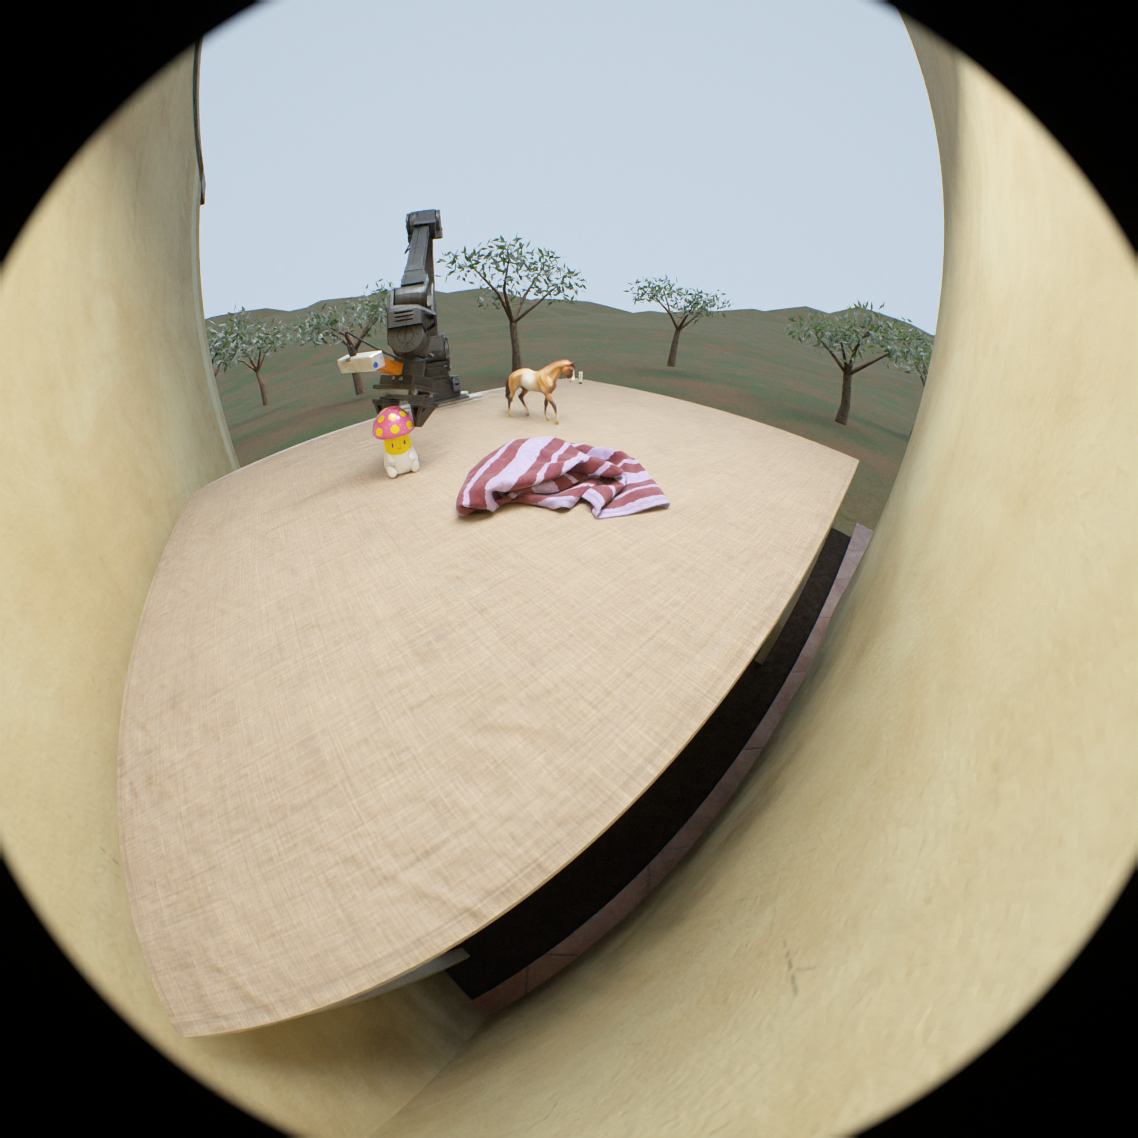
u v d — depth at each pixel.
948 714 0.143
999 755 0.072
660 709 0.249
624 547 0.414
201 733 0.184
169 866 0.082
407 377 0.512
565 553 0.403
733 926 0.199
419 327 0.453
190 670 0.231
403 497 0.518
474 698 0.255
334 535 0.434
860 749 0.268
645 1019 0.128
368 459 0.668
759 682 1.241
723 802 0.876
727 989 0.111
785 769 0.527
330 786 0.183
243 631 0.285
